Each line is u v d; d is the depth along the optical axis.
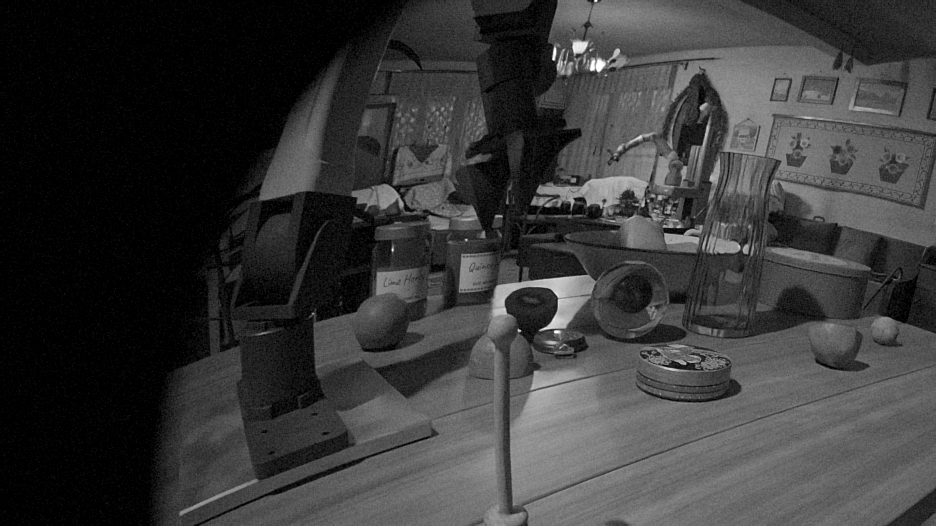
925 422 0.529
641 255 0.671
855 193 4.453
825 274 0.813
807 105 4.341
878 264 4.430
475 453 0.325
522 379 0.438
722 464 0.377
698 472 0.361
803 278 0.814
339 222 0.255
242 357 0.235
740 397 0.487
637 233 0.700
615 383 0.464
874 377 0.620
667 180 3.920
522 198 0.472
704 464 0.372
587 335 0.570
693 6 3.145
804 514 0.344
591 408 0.413
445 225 4.255
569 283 0.793
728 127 4.769
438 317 0.563
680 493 0.335
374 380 0.360
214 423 0.254
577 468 0.335
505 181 0.509
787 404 0.494
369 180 3.876
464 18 2.806
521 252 3.930
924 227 4.296
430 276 4.210
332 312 2.424
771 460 0.396
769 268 0.831
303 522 0.227
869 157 4.275
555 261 3.396
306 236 0.233
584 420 0.393
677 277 0.725
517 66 0.420
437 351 0.466
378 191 3.621
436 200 4.346
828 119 4.288
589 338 0.562
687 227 3.476
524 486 0.306
